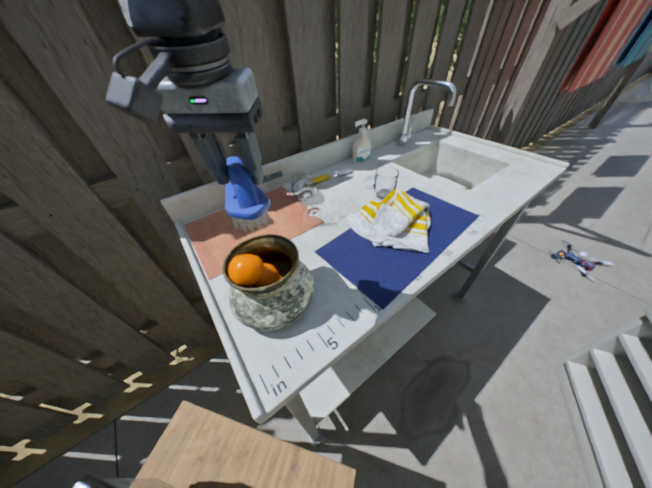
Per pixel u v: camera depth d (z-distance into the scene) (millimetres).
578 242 1837
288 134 979
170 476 446
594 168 2639
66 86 555
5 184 581
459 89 1493
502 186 815
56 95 589
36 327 845
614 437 908
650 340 872
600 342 972
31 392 927
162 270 968
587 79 1506
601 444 895
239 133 267
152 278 940
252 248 473
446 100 1481
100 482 279
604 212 2084
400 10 958
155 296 992
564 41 2022
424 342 1334
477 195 783
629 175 2502
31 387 940
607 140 3151
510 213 708
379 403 1134
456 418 1080
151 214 816
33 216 642
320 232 682
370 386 1188
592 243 1823
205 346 1364
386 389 1175
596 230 1924
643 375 796
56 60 527
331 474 438
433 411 1102
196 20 182
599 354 981
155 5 178
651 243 1797
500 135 1556
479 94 1654
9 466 1028
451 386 1172
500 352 1278
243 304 419
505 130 1522
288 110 964
